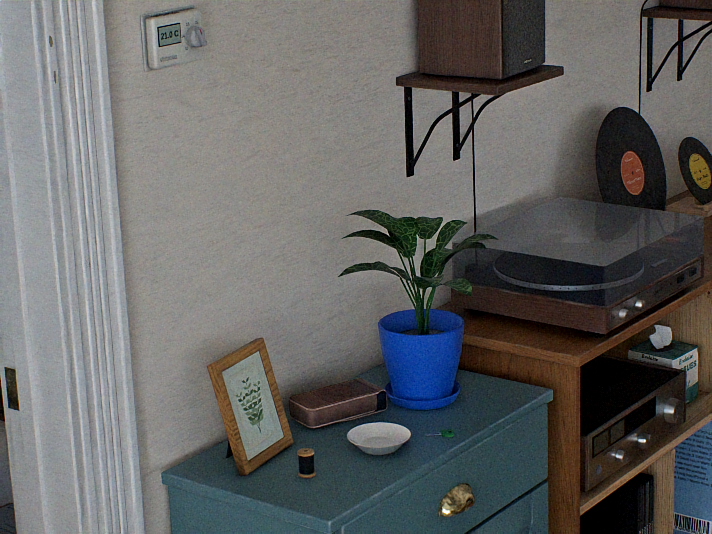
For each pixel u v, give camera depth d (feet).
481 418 9.465
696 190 12.792
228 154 9.085
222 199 9.099
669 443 11.194
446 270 11.033
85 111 8.103
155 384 8.878
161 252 8.766
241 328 9.393
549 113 11.826
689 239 12.194
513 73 9.985
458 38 10.028
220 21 8.876
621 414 10.622
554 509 10.287
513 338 10.192
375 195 10.255
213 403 9.290
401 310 10.671
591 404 10.815
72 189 8.109
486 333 10.302
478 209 11.245
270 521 8.537
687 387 11.821
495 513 9.550
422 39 10.170
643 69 12.893
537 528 9.935
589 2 12.057
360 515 8.404
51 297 8.235
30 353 8.425
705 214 12.777
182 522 8.958
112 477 8.620
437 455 8.971
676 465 12.574
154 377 8.864
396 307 10.620
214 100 8.929
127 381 8.594
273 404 9.104
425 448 9.071
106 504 8.613
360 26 9.881
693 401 11.912
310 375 9.984
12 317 8.405
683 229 12.466
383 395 9.589
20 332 8.397
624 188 11.940
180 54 8.539
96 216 8.256
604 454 10.506
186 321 9.006
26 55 7.899
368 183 10.177
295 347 9.824
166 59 8.461
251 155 9.244
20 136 8.072
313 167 9.712
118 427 8.601
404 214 10.540
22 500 8.800
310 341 9.934
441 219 9.810
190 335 9.049
